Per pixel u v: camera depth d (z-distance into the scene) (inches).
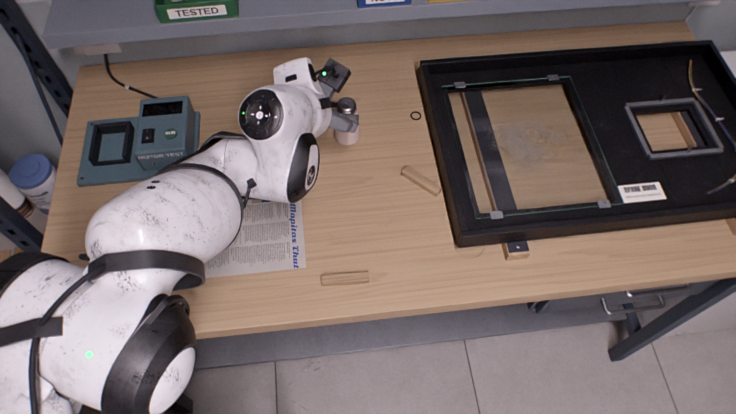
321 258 40.68
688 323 66.63
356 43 52.37
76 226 41.87
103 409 17.98
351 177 44.41
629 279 39.99
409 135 46.68
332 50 51.85
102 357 17.72
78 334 17.89
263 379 70.51
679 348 72.96
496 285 39.68
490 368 71.47
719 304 60.56
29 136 59.17
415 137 46.57
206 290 39.28
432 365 71.64
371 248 41.14
